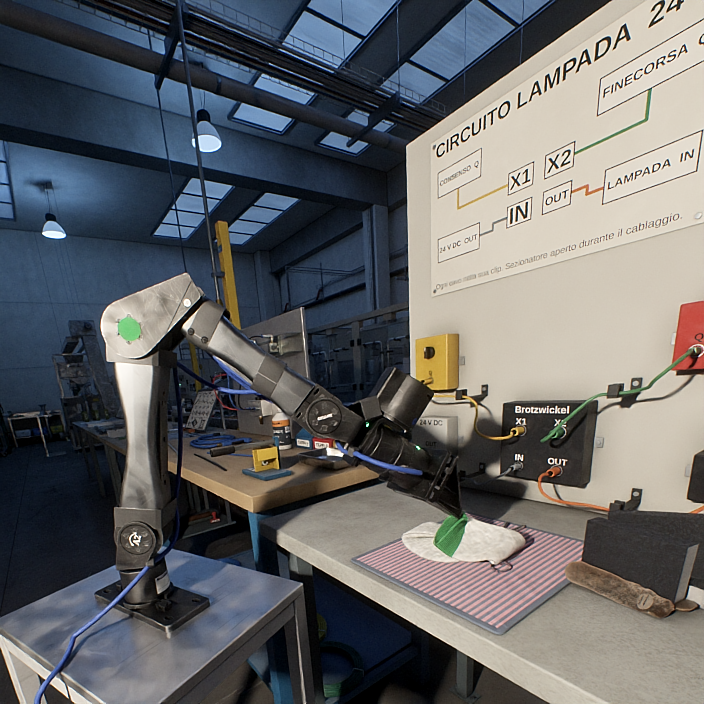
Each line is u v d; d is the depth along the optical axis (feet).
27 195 30.450
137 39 18.015
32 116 19.555
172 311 1.471
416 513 2.666
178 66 10.420
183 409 14.772
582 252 2.141
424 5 17.692
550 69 2.080
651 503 2.142
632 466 2.175
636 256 1.969
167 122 22.858
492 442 2.830
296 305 47.934
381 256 33.335
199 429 9.060
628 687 1.137
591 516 2.345
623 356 2.100
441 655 5.220
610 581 1.566
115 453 11.324
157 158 23.007
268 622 1.753
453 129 2.562
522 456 2.526
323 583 6.178
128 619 1.778
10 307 36.796
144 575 1.772
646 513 1.541
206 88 11.044
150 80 20.439
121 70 19.640
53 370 39.488
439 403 3.131
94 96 20.783
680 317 1.784
